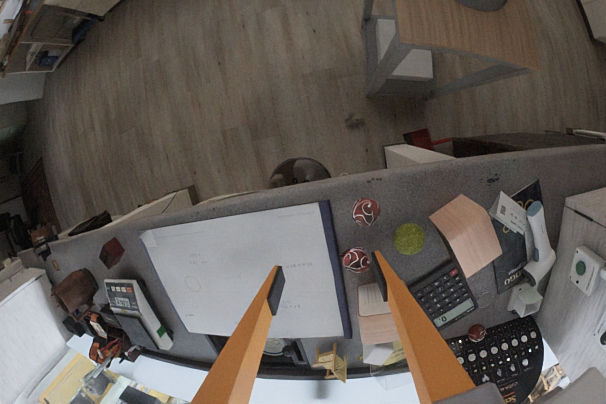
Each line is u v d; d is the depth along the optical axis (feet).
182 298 1.858
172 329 2.086
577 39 2.492
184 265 1.725
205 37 3.988
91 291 1.980
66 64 4.287
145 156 5.027
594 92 2.873
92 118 4.851
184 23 3.880
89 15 3.233
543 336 1.321
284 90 4.254
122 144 5.000
